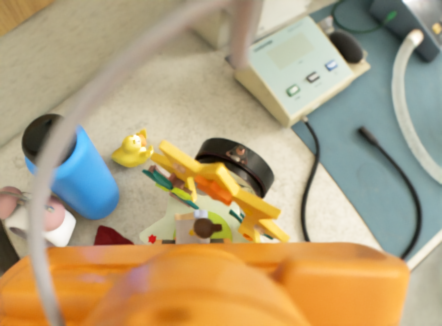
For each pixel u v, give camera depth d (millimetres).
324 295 99
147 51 53
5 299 129
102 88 59
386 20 469
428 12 400
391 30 483
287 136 507
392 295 93
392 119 466
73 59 524
